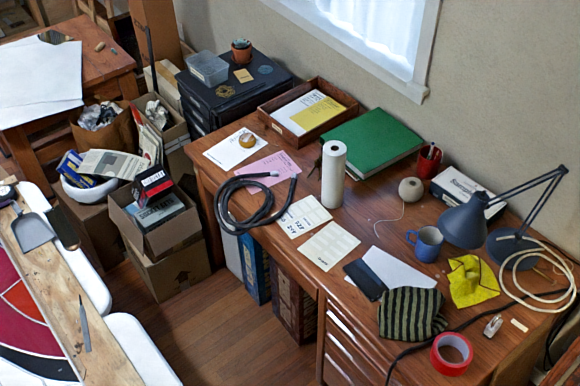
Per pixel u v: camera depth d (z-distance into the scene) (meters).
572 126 1.631
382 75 2.169
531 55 1.627
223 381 2.351
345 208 1.981
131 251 2.568
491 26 1.689
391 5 2.046
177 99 2.585
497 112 1.826
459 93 1.918
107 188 2.446
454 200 1.942
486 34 1.716
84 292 1.754
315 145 2.202
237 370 2.384
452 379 1.556
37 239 1.893
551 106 1.655
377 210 1.974
